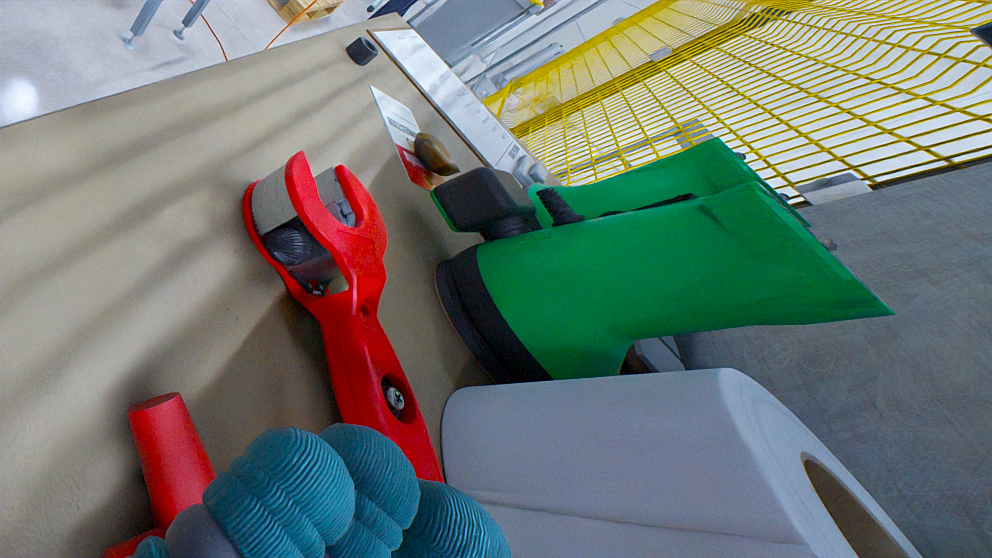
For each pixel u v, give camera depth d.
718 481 0.146
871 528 0.165
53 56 1.636
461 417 0.230
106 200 0.204
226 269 0.219
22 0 1.720
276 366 0.202
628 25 2.104
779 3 1.165
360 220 0.229
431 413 0.237
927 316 0.340
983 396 0.285
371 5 4.148
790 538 0.130
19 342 0.152
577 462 0.178
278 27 2.881
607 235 0.236
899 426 0.297
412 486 0.051
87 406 0.152
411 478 0.051
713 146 0.320
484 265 0.280
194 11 2.032
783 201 0.292
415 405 0.186
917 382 0.310
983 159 0.489
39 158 0.198
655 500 0.156
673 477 0.155
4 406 0.139
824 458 0.173
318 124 0.354
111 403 0.156
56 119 0.215
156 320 0.183
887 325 0.351
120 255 0.192
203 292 0.204
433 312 0.291
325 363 0.218
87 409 0.151
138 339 0.175
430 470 0.171
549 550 0.174
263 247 0.232
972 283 0.340
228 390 0.183
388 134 0.415
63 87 1.574
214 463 0.163
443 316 0.294
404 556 0.055
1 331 0.151
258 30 2.695
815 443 0.179
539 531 0.178
